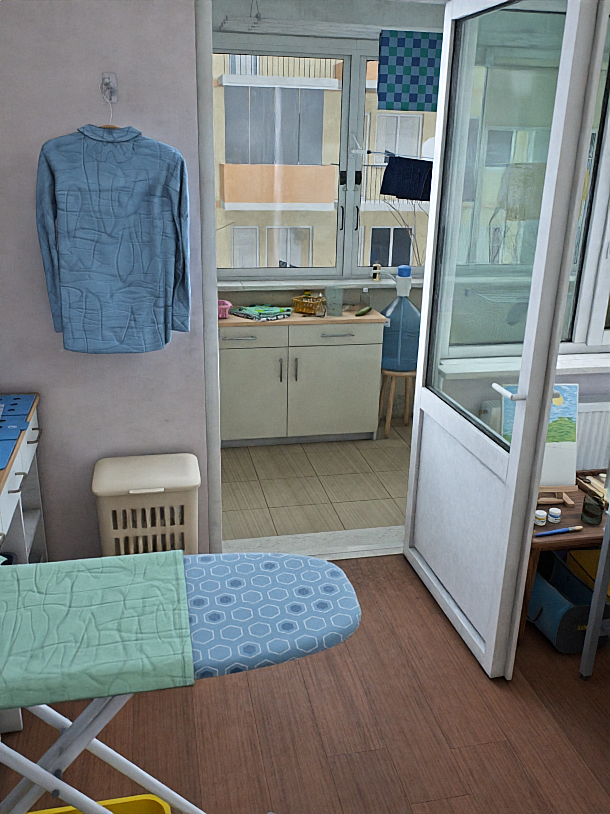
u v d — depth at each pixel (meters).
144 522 2.965
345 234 4.579
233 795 2.088
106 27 2.393
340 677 2.559
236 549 3.341
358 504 3.795
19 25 2.342
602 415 3.161
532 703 2.461
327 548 3.363
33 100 2.421
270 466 4.219
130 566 1.604
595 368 3.084
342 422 4.501
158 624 1.418
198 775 2.151
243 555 1.671
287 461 4.290
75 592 1.513
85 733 1.501
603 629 2.487
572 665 2.647
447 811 2.054
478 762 2.220
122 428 2.867
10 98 2.405
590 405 3.130
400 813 2.044
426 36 3.488
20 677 1.262
